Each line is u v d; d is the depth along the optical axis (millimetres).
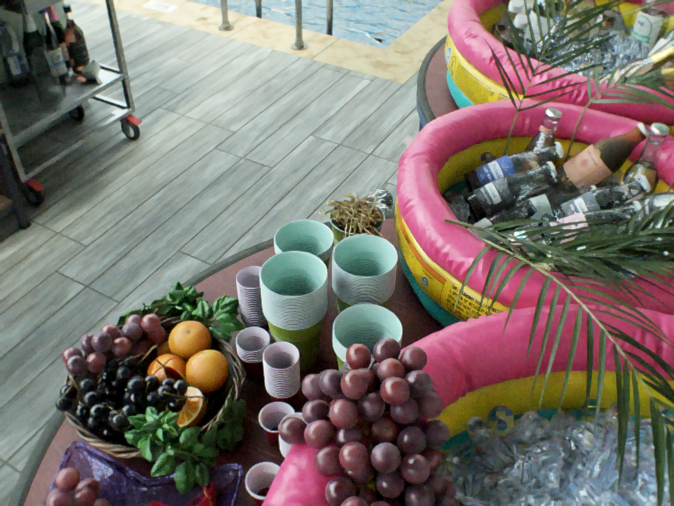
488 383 829
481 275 966
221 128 3018
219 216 2541
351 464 646
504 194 1195
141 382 927
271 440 948
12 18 2643
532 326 820
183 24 3888
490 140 1332
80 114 3014
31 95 2627
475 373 806
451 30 1599
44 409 1875
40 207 2572
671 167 1192
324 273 975
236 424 946
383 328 985
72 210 2559
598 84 1279
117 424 874
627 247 980
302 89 3301
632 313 859
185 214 2548
